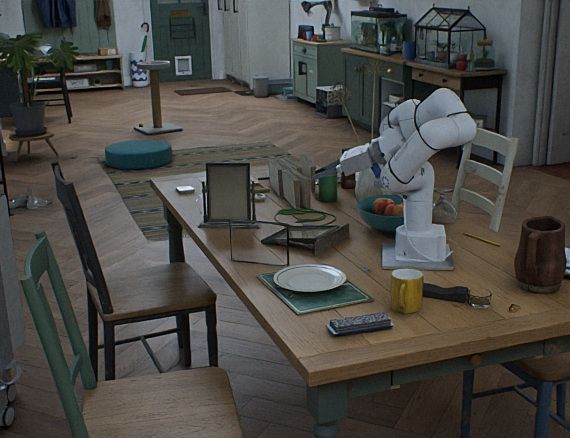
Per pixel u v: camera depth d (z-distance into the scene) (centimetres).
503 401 300.1
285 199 296.1
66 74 1065.9
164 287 294.6
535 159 638.6
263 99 988.9
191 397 218.9
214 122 849.8
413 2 751.3
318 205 287.9
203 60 1161.5
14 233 504.8
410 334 186.6
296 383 316.3
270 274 223.1
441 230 231.2
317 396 179.0
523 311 197.4
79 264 449.2
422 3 736.1
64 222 524.5
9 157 711.1
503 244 244.2
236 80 1139.8
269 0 1044.0
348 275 222.7
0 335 273.5
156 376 230.6
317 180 318.9
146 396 219.9
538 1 603.4
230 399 217.5
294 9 1043.1
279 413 295.4
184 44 1145.3
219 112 907.4
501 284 214.1
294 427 286.3
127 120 871.9
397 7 781.7
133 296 287.2
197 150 719.5
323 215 275.4
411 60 698.0
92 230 507.2
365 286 214.8
